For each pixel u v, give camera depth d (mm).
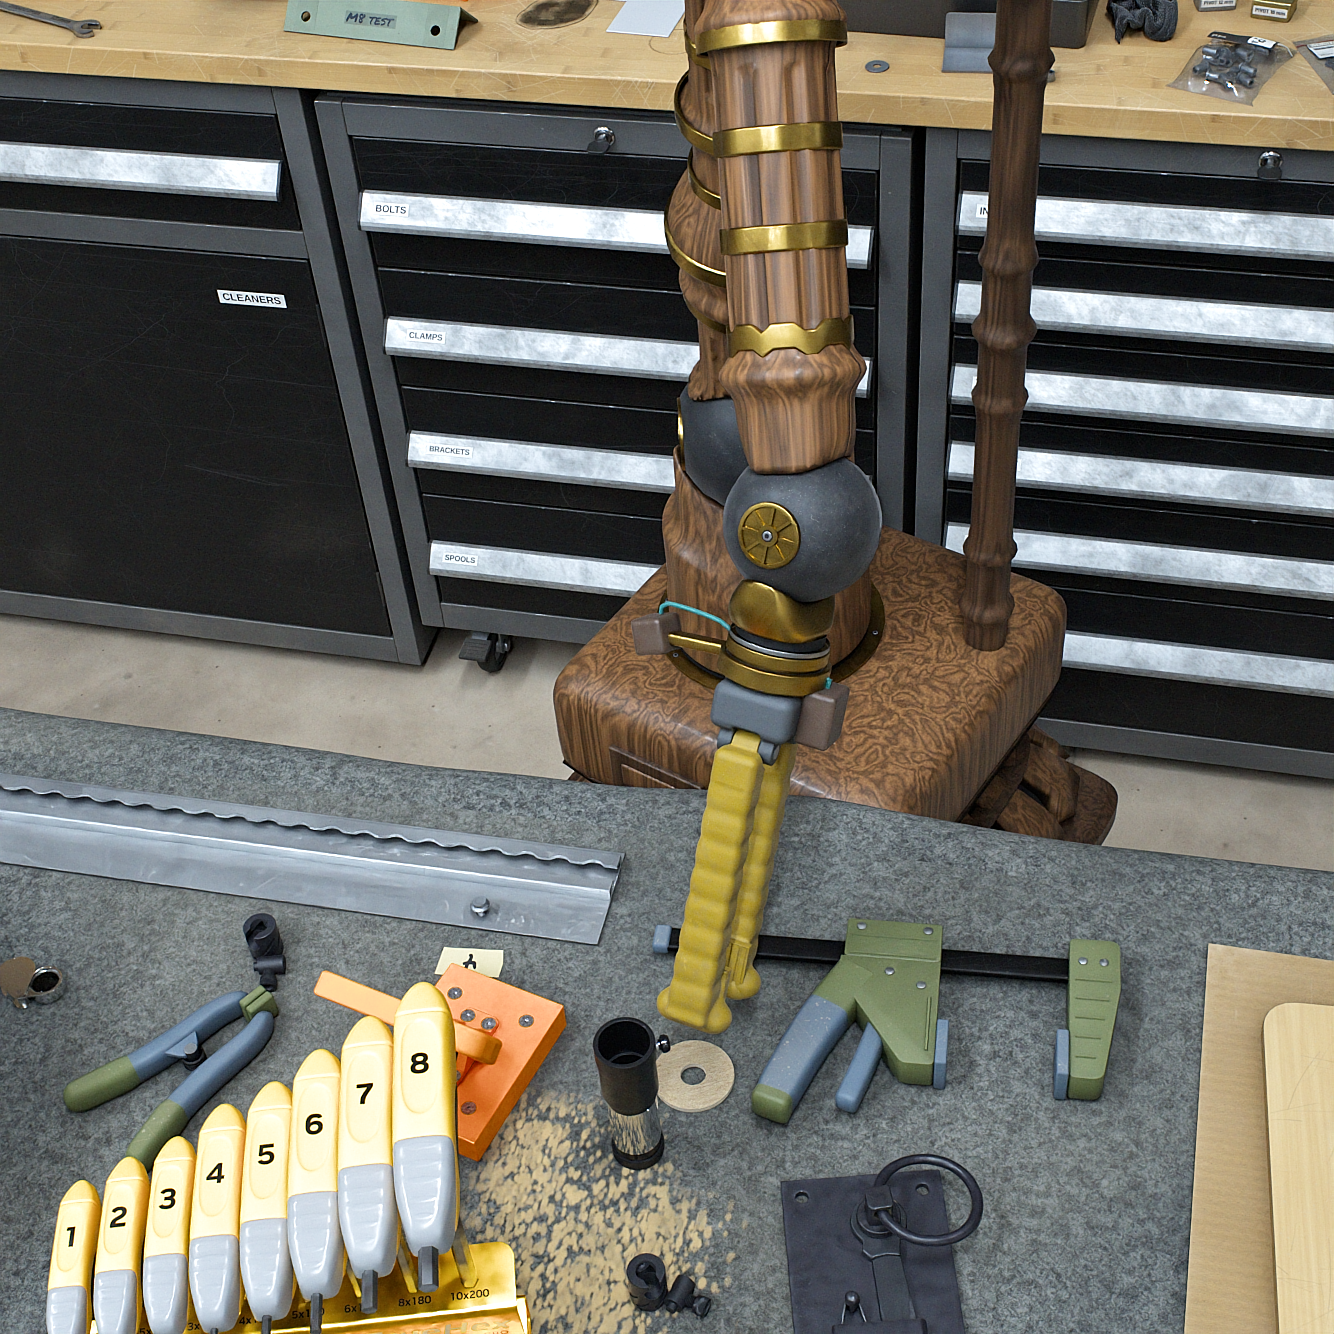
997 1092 1322
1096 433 2221
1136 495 2232
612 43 2089
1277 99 1921
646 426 2367
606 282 2235
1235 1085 1309
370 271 2300
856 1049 1353
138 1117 1351
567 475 2414
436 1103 1017
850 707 1766
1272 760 2507
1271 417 2125
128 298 2417
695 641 1261
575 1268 1250
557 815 1522
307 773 1570
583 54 2076
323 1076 1088
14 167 2287
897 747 1730
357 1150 1027
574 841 1503
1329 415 2112
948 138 2009
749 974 1333
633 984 1404
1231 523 2265
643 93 2041
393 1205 1014
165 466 2605
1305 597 2277
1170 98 1935
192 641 2871
